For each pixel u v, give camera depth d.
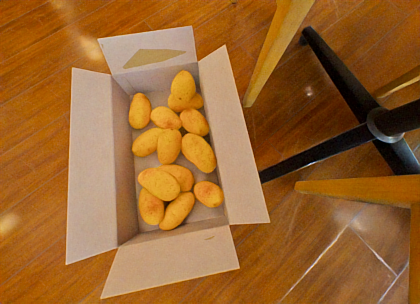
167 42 0.408
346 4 0.638
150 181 0.365
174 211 0.384
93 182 0.340
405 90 0.544
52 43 0.583
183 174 0.418
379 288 0.405
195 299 0.397
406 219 0.445
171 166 0.429
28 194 0.455
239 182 0.341
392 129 0.406
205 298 0.397
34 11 0.620
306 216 0.445
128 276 0.280
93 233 0.316
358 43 0.591
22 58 0.567
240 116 0.358
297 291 0.402
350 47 0.587
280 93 0.539
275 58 0.318
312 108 0.526
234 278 0.408
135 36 0.393
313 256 0.421
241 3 0.636
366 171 0.476
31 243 0.425
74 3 0.631
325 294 0.401
